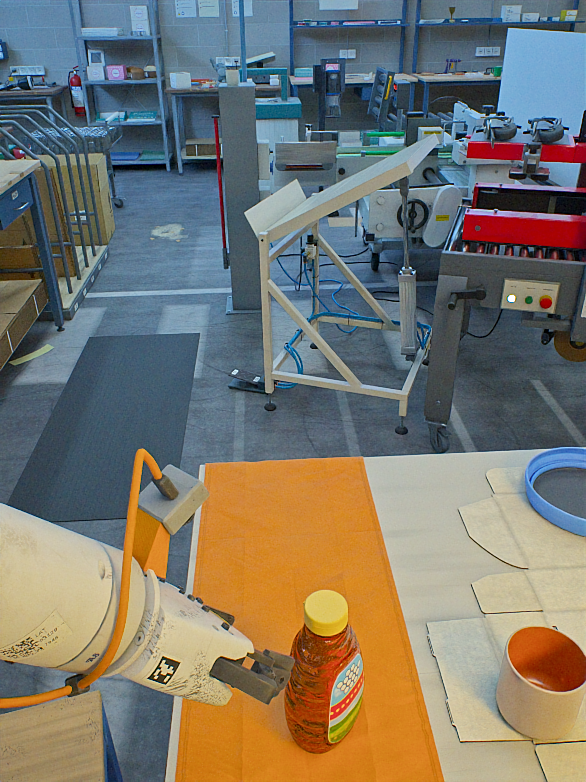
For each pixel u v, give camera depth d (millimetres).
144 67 7069
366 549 891
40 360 3317
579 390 2983
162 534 414
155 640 393
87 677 379
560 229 2241
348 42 7070
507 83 4068
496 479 1016
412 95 6730
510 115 4035
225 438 2688
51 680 1723
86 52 6968
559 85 3347
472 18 7007
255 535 917
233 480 1026
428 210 3406
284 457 2568
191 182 6736
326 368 3200
